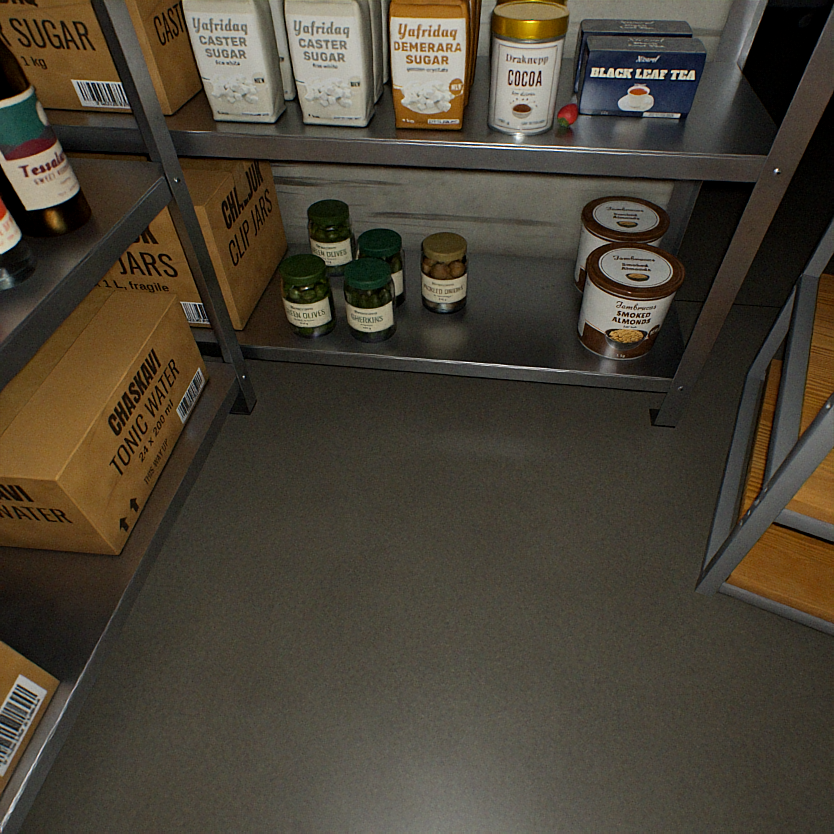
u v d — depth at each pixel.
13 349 0.542
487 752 0.713
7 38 0.758
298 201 1.212
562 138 0.738
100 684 0.772
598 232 1.023
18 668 0.612
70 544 0.775
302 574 0.875
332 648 0.800
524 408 1.098
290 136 0.756
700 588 0.838
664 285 0.909
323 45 0.696
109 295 0.889
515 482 0.984
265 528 0.929
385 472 1.001
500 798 0.681
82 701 0.691
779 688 0.759
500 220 1.185
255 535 0.921
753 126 0.756
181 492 0.873
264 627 0.821
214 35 0.704
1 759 0.600
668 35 0.775
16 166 0.586
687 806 0.674
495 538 0.913
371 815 0.671
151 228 0.933
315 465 1.013
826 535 0.666
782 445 0.707
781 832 0.658
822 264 0.925
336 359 1.047
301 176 1.170
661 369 0.994
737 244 0.782
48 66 0.776
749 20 0.882
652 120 0.773
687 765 0.701
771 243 1.471
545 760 0.706
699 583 0.835
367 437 1.055
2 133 0.564
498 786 0.689
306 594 0.853
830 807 0.673
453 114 0.740
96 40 0.742
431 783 0.691
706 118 0.776
